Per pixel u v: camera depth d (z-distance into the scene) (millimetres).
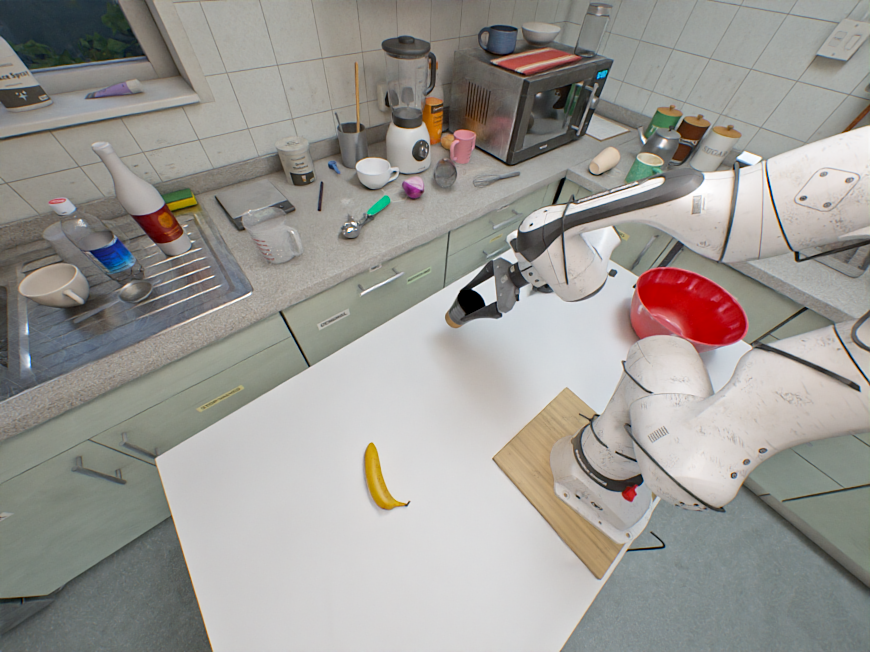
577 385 886
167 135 940
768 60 1148
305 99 1100
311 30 991
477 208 1089
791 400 340
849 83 1041
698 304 984
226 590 596
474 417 818
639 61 1431
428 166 1220
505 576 626
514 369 909
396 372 887
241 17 879
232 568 616
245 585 602
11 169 800
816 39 1051
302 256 908
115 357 691
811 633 1138
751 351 391
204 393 888
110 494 912
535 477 724
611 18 1438
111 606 1105
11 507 744
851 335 308
